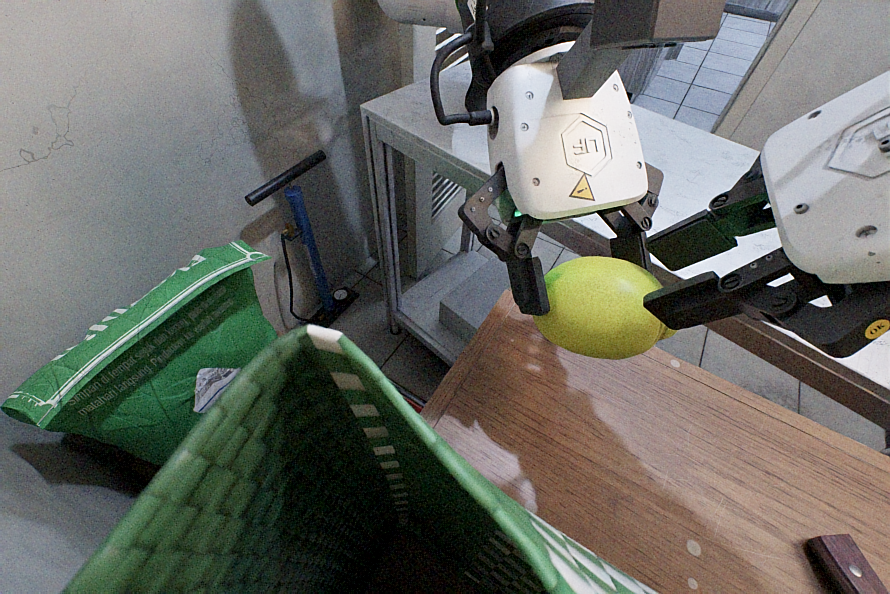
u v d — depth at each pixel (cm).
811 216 15.6
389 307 123.2
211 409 6.7
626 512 30.1
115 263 75.4
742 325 46.9
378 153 78.9
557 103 24.4
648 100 258.4
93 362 53.7
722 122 130.5
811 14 104.6
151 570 6.5
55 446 77.5
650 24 16.8
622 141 26.0
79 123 61.5
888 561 28.8
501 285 117.0
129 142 68.5
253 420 7.8
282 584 12.7
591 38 20.0
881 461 33.7
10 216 59.4
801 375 45.4
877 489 32.0
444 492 18.3
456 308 110.8
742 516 30.3
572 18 23.4
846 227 14.4
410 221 128.0
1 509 44.5
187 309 69.6
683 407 35.8
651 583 27.3
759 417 35.5
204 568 7.9
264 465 8.9
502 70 27.3
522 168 24.1
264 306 116.9
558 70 24.3
